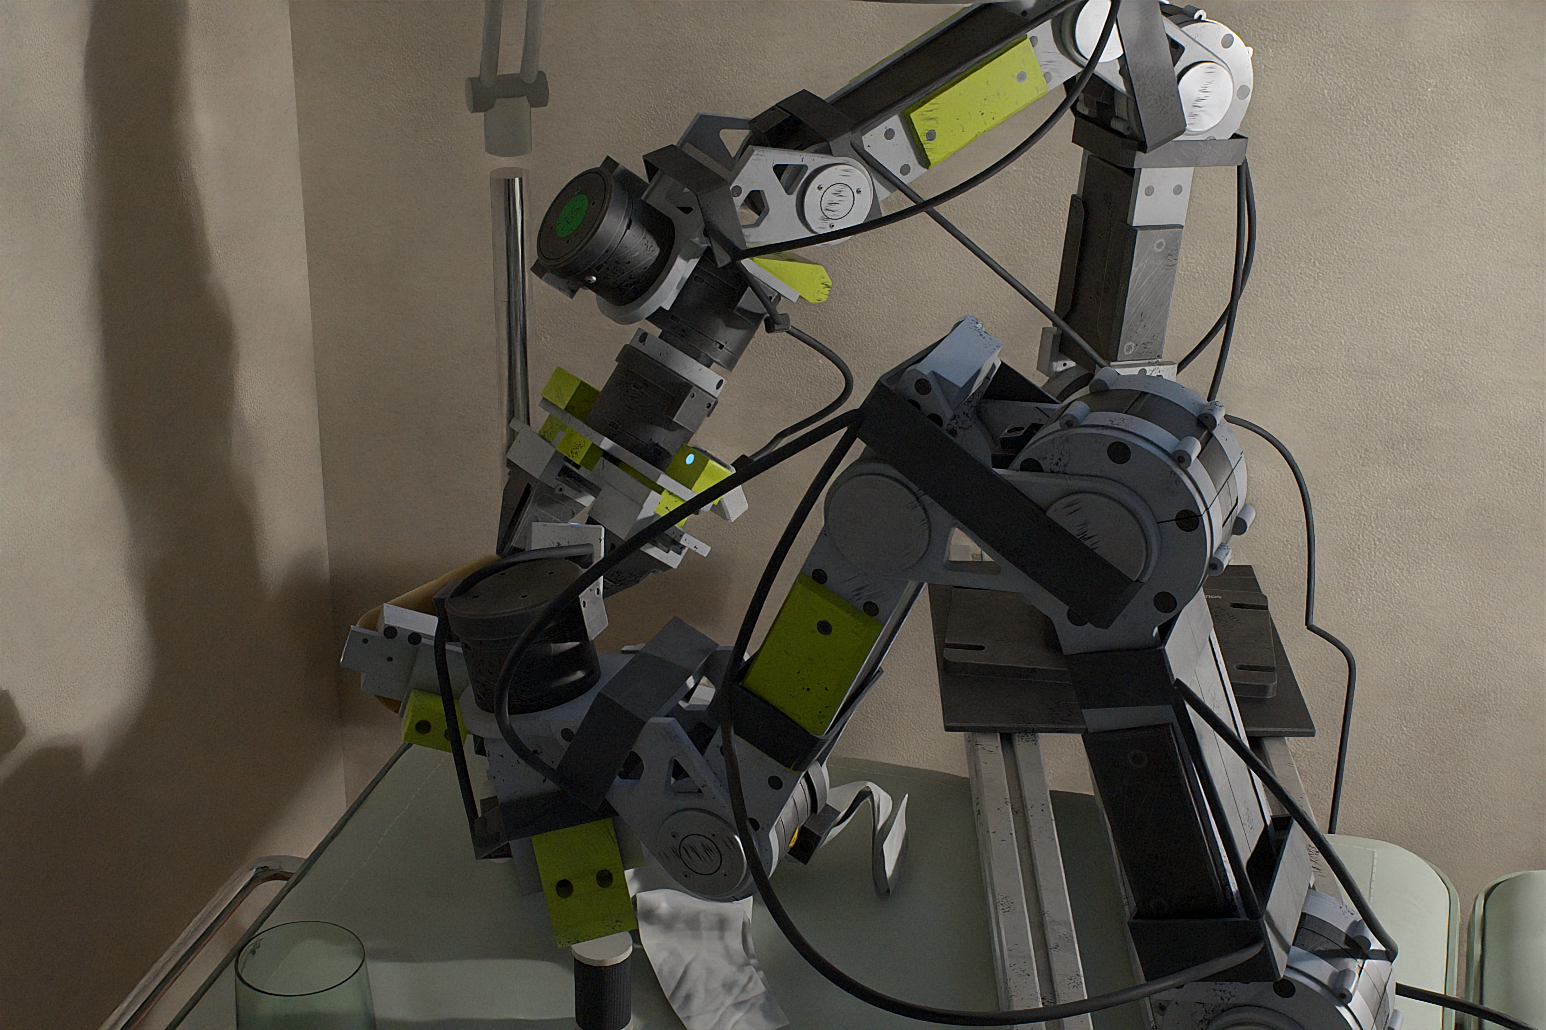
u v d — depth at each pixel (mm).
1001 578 911
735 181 1289
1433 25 1707
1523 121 1717
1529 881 1436
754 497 2015
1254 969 927
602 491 1322
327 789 2226
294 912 1386
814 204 1311
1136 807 929
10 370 1627
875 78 1370
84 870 1812
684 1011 1287
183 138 1812
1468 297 1780
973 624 1578
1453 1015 1345
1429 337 1800
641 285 1303
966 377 909
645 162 1348
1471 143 1734
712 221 1290
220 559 1959
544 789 1053
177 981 1983
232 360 1935
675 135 1902
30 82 1605
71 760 1772
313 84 1971
